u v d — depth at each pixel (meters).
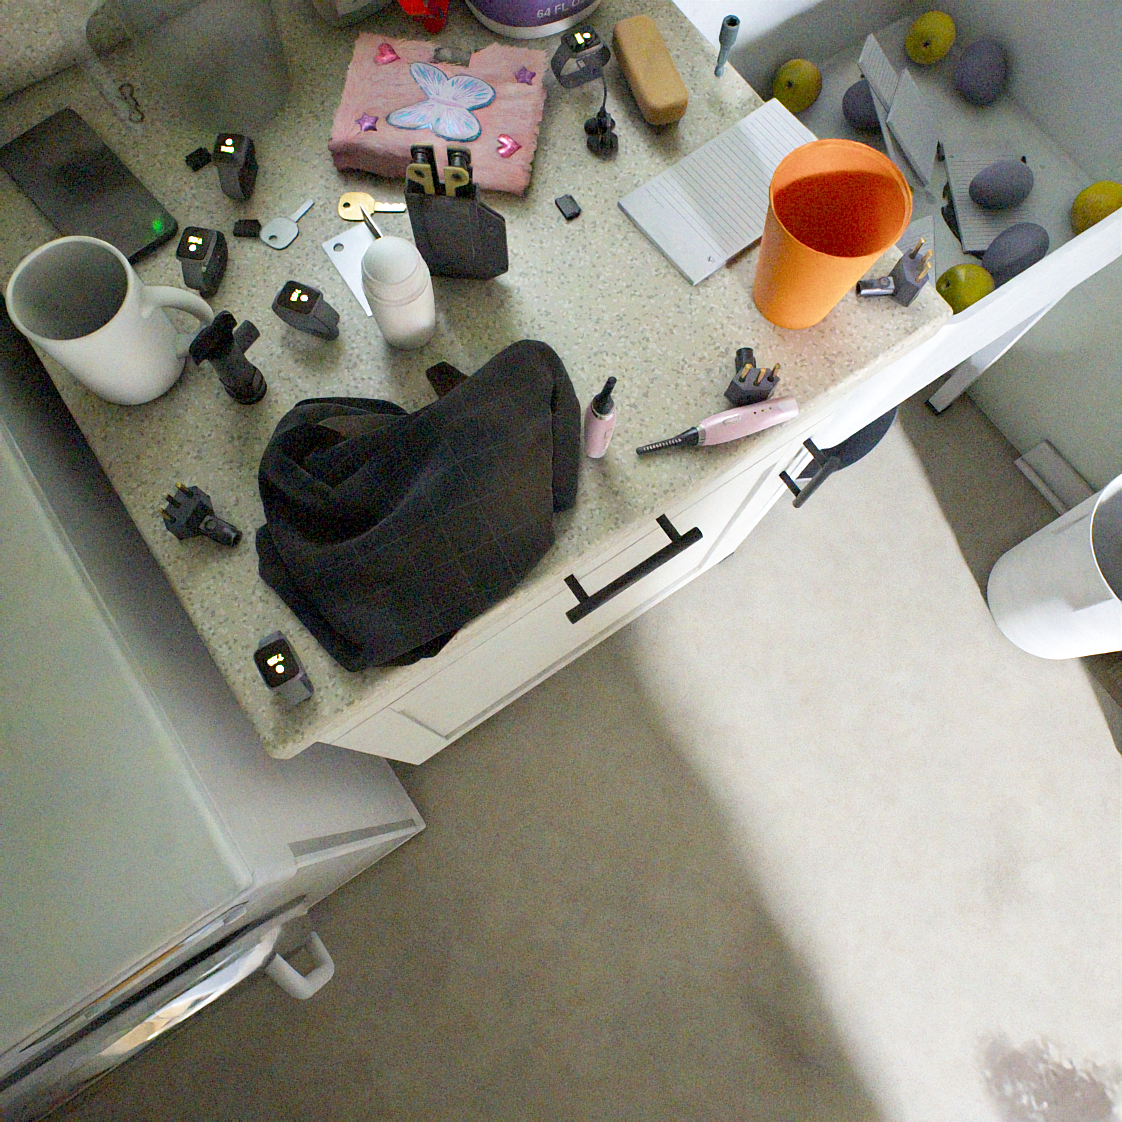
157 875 0.532
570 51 0.679
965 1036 1.340
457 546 0.578
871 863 1.410
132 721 0.558
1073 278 1.002
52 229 0.671
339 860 0.842
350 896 1.382
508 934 1.370
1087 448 1.472
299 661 0.543
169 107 0.706
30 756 0.550
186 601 0.591
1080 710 1.486
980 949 1.376
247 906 0.625
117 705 0.560
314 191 0.685
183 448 0.622
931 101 1.166
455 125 0.667
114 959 0.518
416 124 0.667
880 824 1.427
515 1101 1.305
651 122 0.688
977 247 1.095
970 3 1.140
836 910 1.389
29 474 0.620
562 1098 1.307
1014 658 1.509
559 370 0.628
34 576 0.583
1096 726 1.479
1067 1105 1.316
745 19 1.011
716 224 0.676
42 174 0.675
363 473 0.587
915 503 1.588
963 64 1.132
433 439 0.600
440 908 1.379
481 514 0.581
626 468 0.624
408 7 0.692
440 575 0.582
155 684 0.598
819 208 0.621
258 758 0.724
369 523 0.598
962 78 1.139
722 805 1.431
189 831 0.539
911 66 1.183
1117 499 1.368
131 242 0.659
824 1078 1.321
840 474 1.602
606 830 1.417
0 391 0.676
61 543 0.595
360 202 0.681
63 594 0.580
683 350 0.651
